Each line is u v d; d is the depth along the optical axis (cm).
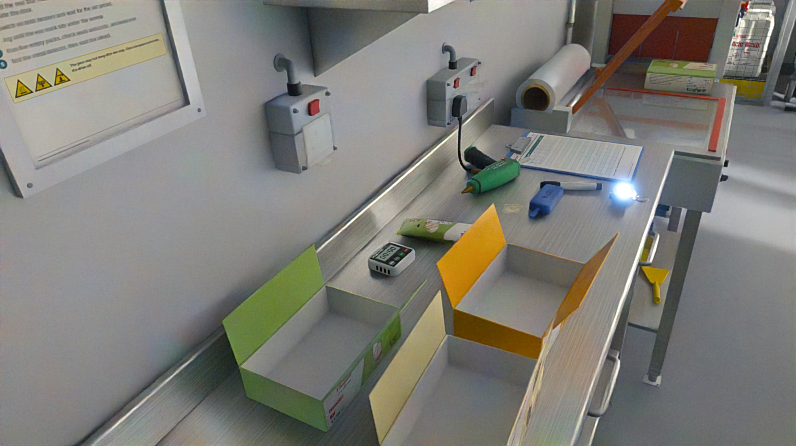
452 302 88.5
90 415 69.7
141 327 73.6
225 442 76.7
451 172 142.5
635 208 122.9
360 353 81.2
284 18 84.6
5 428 60.6
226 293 86.4
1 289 57.2
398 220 123.9
